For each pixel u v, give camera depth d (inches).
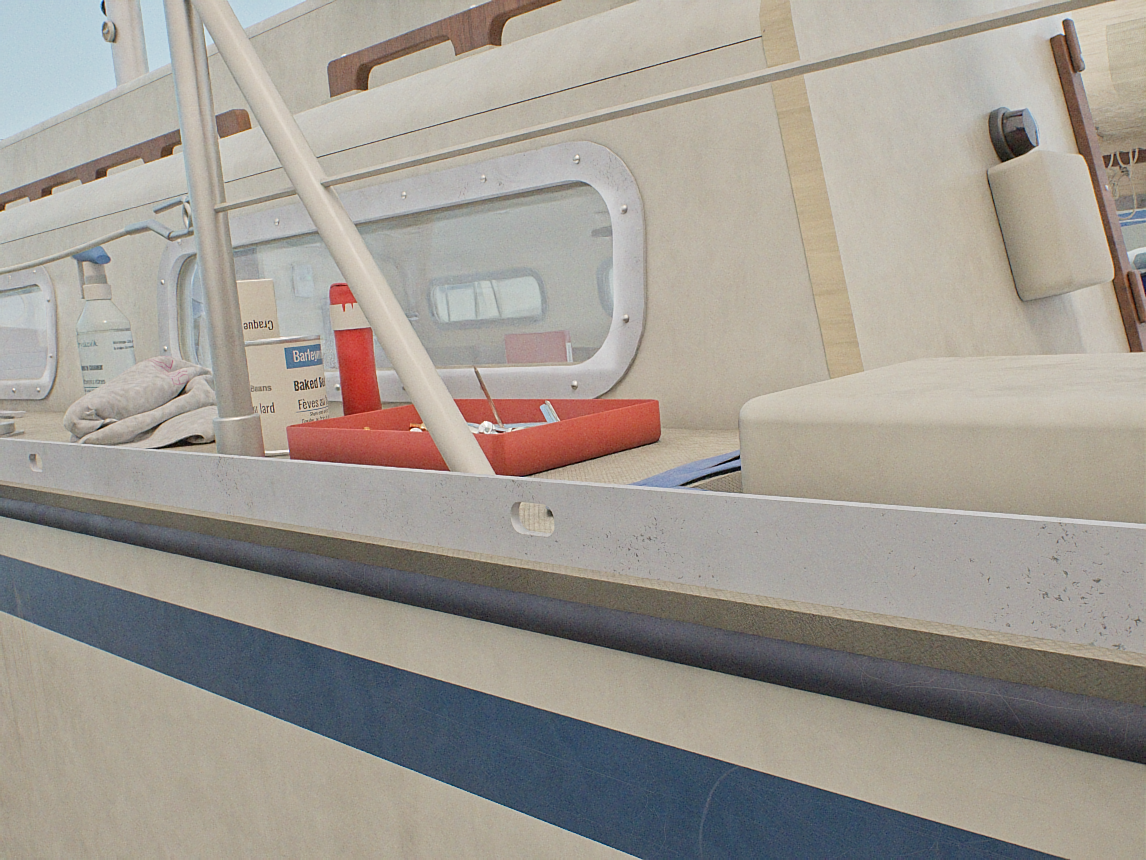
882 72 36.90
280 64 98.95
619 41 38.35
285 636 25.89
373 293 24.76
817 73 33.40
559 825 20.02
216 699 28.98
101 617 33.58
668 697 17.61
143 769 33.21
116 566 32.16
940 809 14.51
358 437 33.00
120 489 32.12
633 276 37.69
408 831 23.55
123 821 35.04
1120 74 89.78
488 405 39.65
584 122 19.84
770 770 16.40
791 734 16.02
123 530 30.85
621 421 32.45
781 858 16.52
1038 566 13.51
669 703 17.62
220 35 27.24
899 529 14.74
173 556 29.40
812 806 15.97
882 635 14.70
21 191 97.73
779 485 22.93
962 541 14.15
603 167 38.38
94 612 33.91
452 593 20.79
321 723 25.38
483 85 43.23
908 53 38.83
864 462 21.46
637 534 18.09
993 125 43.06
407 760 23.14
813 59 16.50
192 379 49.53
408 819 23.48
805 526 15.78
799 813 16.15
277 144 26.22
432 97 45.65
